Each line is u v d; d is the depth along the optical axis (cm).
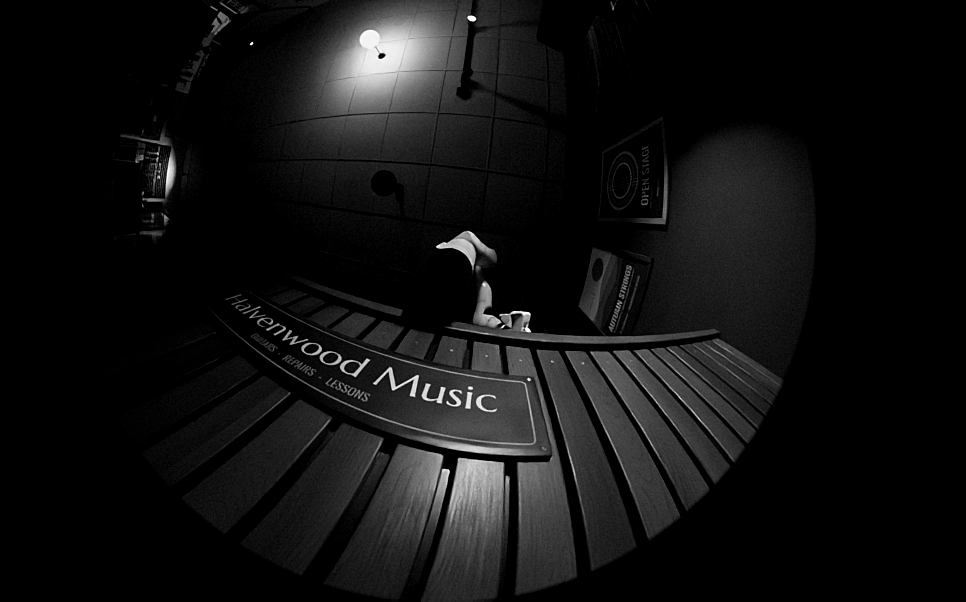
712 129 33.4
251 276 44.9
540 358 33.5
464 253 43.2
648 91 69.3
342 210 264.6
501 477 11.5
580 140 173.8
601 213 128.7
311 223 275.5
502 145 225.6
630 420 15.4
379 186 198.4
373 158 253.8
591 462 10.8
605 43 99.1
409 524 6.2
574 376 28.3
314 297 45.0
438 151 238.8
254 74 306.1
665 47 44.9
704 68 27.6
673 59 43.2
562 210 215.2
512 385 25.4
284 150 283.2
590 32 116.2
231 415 10.5
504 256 230.7
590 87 139.6
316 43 269.5
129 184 132.3
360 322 39.4
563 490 8.4
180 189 406.1
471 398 22.7
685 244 51.4
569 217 192.7
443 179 239.2
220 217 332.9
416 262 248.6
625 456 9.7
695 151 44.8
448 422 18.5
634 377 23.8
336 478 9.4
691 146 46.7
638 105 81.0
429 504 8.5
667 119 59.3
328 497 7.1
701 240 42.8
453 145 235.4
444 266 43.7
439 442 15.5
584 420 17.5
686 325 41.8
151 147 251.8
